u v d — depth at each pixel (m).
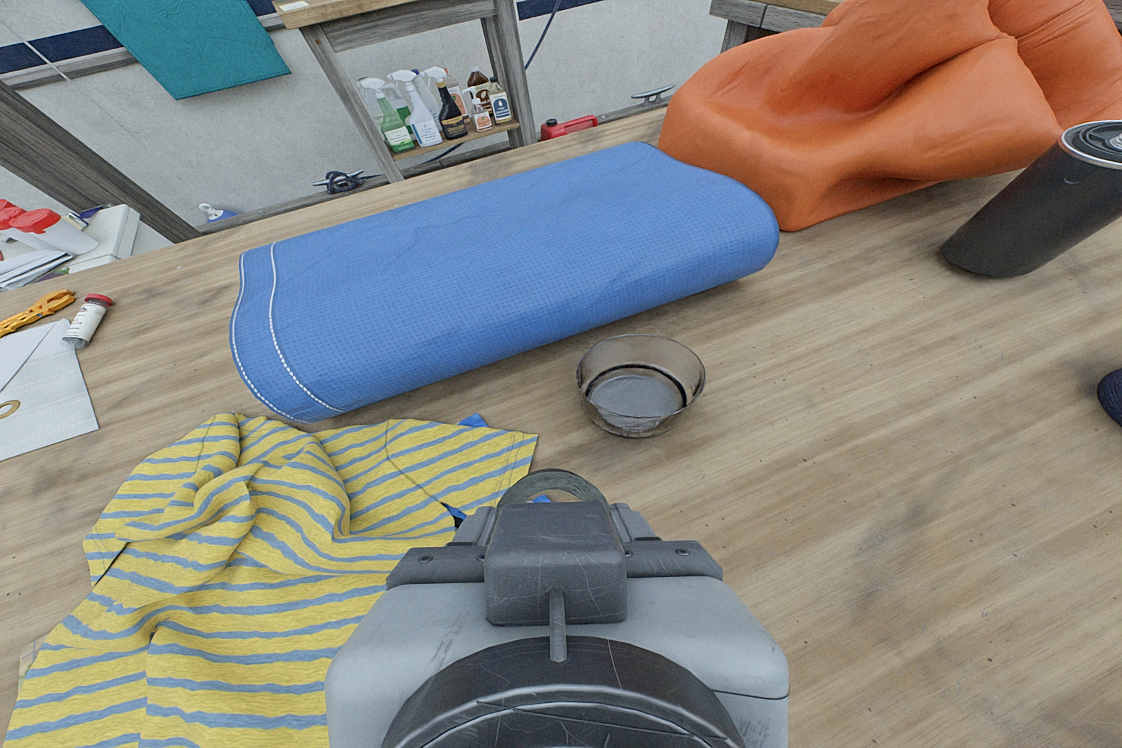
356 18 1.197
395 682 0.074
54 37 1.360
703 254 0.299
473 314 0.277
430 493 0.279
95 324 0.441
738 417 0.297
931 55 0.308
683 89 0.446
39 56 1.385
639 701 0.061
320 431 0.330
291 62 1.630
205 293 0.464
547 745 0.061
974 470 0.257
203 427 0.324
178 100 1.610
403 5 1.208
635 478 0.278
